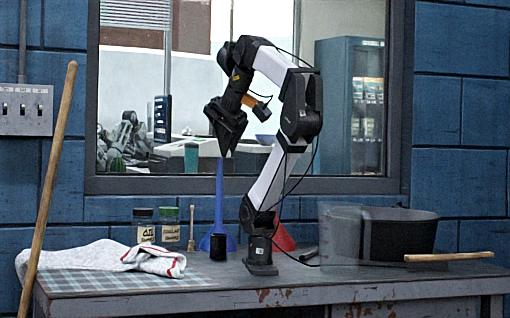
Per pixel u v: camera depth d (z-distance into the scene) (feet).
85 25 7.746
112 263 6.724
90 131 8.003
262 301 6.347
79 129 7.736
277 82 6.795
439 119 9.277
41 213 6.368
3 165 7.479
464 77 9.416
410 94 9.204
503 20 9.598
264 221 7.024
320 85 6.681
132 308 5.956
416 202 9.173
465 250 9.436
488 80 9.525
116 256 6.800
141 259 6.694
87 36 7.979
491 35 9.535
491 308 7.287
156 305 6.024
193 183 8.412
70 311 5.786
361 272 7.032
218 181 7.935
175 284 6.227
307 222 8.678
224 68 7.307
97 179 8.035
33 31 7.563
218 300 6.209
